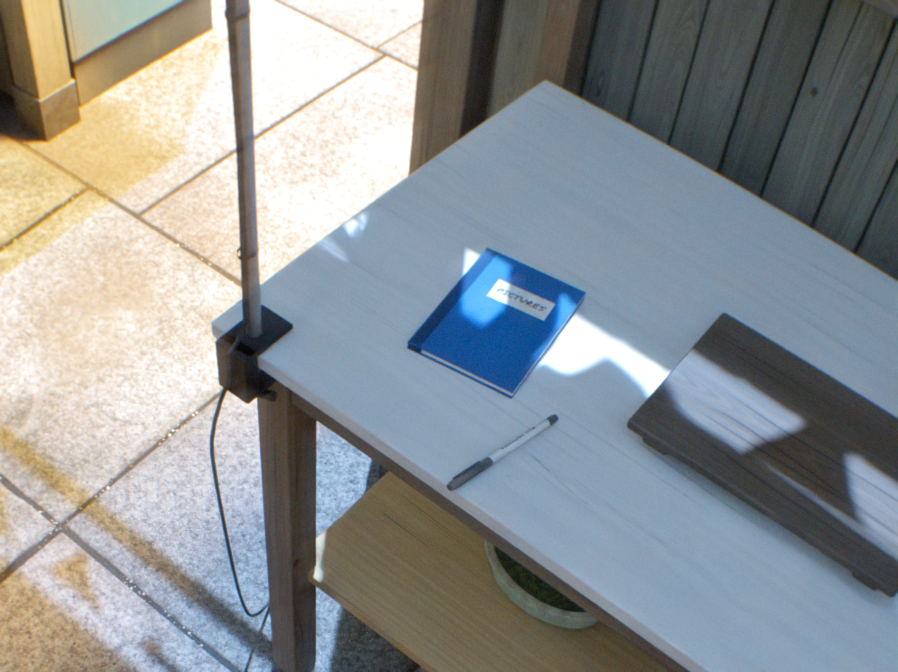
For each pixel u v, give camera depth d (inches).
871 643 42.08
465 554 65.36
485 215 51.78
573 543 43.36
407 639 62.55
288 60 104.25
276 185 95.35
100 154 96.39
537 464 45.03
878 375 48.69
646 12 53.07
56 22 89.16
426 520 66.30
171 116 99.32
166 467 80.54
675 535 43.84
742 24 50.18
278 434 52.97
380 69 104.24
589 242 51.35
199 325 87.10
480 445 45.31
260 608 75.61
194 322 87.22
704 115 55.19
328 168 96.75
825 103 50.26
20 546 76.79
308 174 96.24
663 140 58.03
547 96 56.59
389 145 98.71
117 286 88.56
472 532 66.10
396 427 45.48
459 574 64.70
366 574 64.34
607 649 62.98
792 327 49.68
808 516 42.99
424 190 52.37
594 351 48.10
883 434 45.26
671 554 43.41
